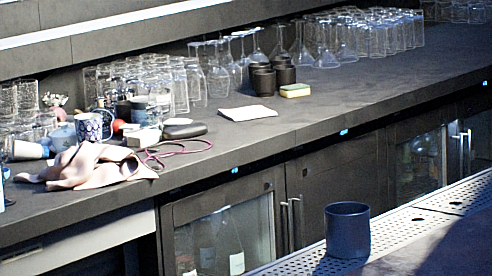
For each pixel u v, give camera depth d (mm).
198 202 3998
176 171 3837
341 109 4446
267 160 4218
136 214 3810
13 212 3502
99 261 3925
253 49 5360
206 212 4030
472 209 2664
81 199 3583
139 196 3739
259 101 4648
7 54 4116
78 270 3870
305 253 2465
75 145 4060
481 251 2408
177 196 3932
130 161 3821
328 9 5686
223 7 4814
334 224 2412
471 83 4949
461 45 5455
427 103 4847
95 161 3767
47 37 4238
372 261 2392
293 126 4251
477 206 2682
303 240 4329
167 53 5002
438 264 2355
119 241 3773
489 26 5860
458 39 5594
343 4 5759
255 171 4192
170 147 4083
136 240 3944
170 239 3927
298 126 4247
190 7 4696
